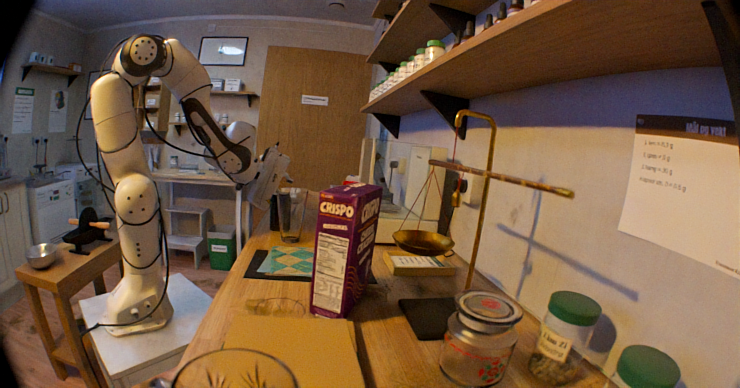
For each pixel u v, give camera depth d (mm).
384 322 503
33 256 731
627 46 271
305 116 2586
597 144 429
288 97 2516
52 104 1702
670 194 290
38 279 668
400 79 1008
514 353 429
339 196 441
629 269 353
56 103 1764
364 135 2736
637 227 343
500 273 694
